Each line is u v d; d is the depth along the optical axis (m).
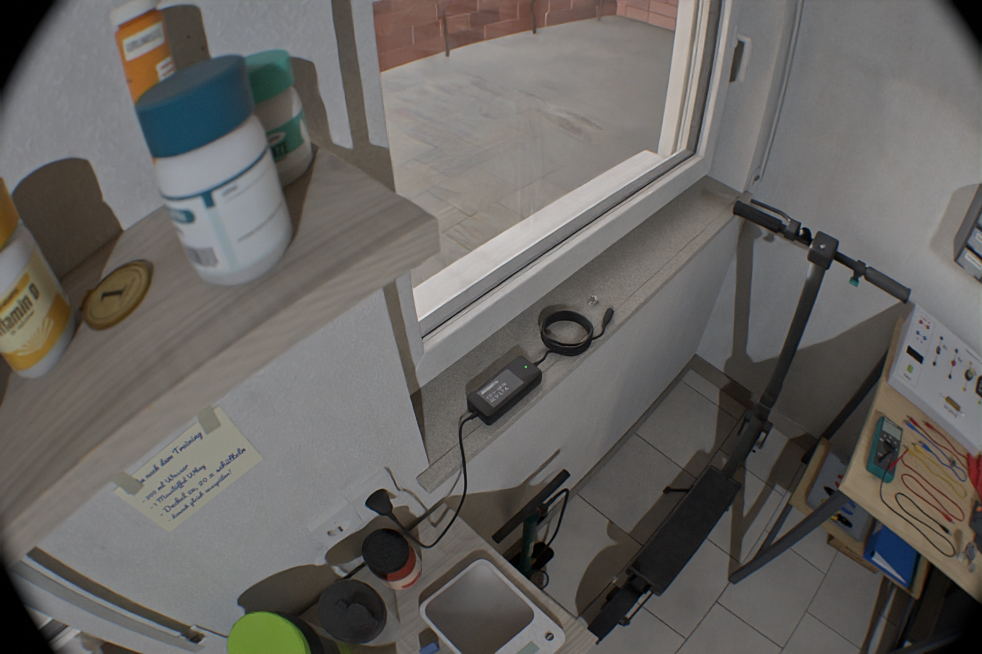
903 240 1.077
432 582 0.760
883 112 0.935
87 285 0.222
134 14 0.151
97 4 0.159
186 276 0.222
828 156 1.151
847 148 1.087
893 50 0.805
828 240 0.912
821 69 1.013
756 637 1.287
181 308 0.207
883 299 1.222
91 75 0.184
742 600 1.390
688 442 1.837
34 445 0.148
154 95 0.148
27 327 0.156
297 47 0.287
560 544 1.587
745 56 0.996
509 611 0.706
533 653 0.657
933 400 0.931
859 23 0.838
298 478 0.544
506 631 0.683
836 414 1.573
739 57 1.064
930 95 0.788
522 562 1.393
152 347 0.190
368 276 0.232
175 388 0.177
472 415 0.813
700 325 1.779
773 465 1.740
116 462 0.164
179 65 0.230
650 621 1.380
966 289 0.950
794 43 0.974
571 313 0.957
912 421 0.932
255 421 0.448
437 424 0.824
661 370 1.657
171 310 0.206
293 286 0.215
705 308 1.691
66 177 0.205
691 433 1.863
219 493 0.453
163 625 0.464
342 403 0.537
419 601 0.736
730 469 1.588
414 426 0.676
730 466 1.592
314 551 0.656
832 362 1.493
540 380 0.867
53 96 0.169
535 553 1.556
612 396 1.348
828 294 1.387
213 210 0.179
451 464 0.775
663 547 1.428
